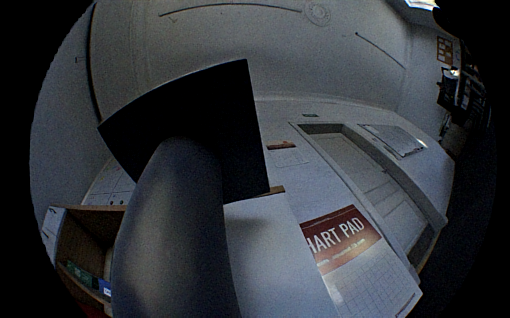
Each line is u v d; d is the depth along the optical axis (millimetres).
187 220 81
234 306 59
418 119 3061
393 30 1777
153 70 1808
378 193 1047
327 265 475
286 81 2750
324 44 2272
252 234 278
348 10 1593
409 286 212
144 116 124
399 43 2097
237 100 150
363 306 252
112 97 1064
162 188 88
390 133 1903
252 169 224
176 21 1335
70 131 404
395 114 3947
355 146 1724
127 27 745
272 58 2357
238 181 233
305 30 2016
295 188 918
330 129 1971
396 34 1862
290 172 1045
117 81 1086
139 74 1619
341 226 656
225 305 53
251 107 160
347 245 546
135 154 147
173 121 142
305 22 1883
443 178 925
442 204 609
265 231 285
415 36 1447
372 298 267
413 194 913
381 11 1363
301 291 178
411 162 1219
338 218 708
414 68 2393
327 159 1156
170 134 150
